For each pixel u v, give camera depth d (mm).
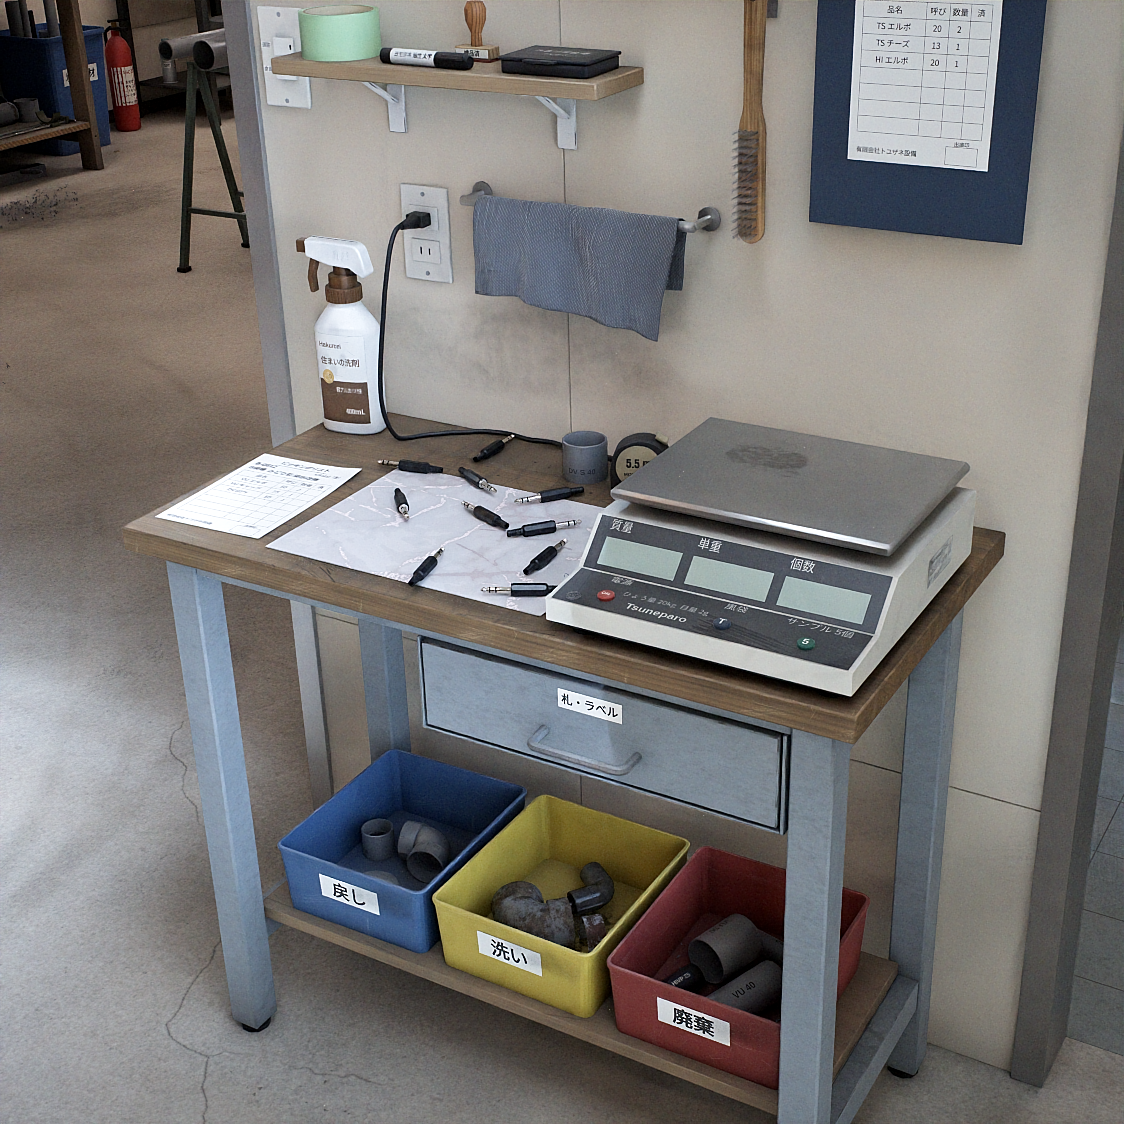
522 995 2009
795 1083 1745
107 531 3709
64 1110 2115
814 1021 1697
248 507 1943
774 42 1748
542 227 1919
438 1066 2164
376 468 2041
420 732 2441
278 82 2094
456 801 2302
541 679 1704
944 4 1617
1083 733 1872
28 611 3368
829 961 1675
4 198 6610
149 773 2813
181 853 2604
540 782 2354
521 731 1748
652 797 2256
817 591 1563
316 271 2094
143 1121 2094
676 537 1643
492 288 1986
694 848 2253
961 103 1645
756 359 1907
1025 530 1820
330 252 2059
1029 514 1810
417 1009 2263
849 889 2015
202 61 5043
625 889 2183
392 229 2102
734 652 1535
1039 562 1826
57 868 2578
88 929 2441
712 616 1574
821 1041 1708
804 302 1848
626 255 1869
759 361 1906
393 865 2245
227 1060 2186
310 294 2215
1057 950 2006
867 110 1697
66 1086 2154
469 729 1787
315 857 2104
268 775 2796
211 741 2024
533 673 1707
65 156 7293
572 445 1963
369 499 1952
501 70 1819
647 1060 1918
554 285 1941
